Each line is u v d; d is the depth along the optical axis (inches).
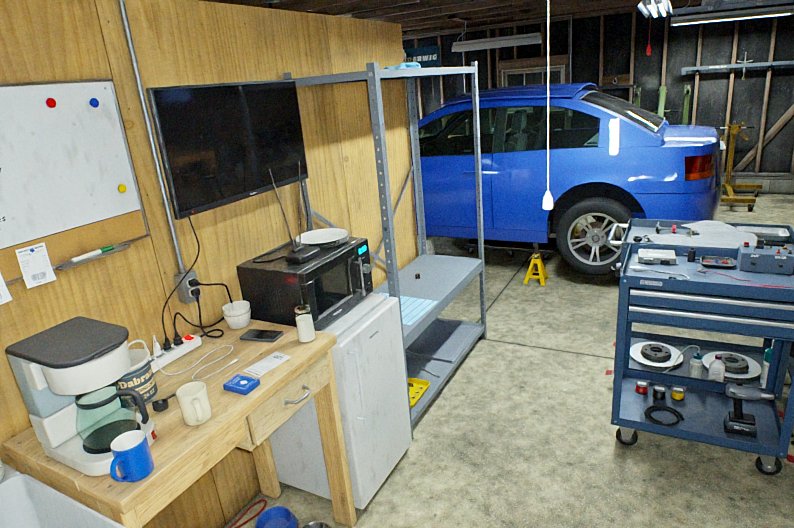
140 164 67.40
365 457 85.01
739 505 81.49
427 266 133.99
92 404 48.27
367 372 83.35
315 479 88.94
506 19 296.07
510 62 302.13
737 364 106.69
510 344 138.40
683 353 116.25
